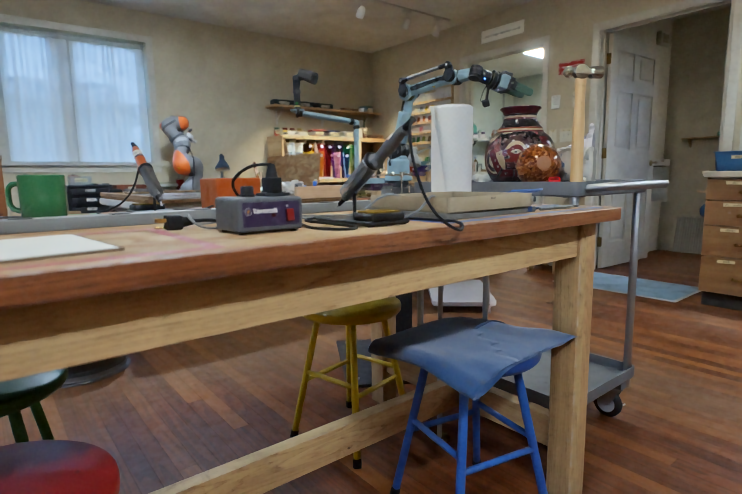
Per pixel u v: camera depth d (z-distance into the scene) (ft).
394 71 19.806
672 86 17.099
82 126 14.625
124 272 1.678
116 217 2.926
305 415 5.876
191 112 16.436
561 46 14.220
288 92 18.595
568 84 14.171
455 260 2.990
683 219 17.189
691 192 16.972
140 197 8.502
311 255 2.144
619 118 14.157
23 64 13.585
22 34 13.497
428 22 16.734
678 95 16.983
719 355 7.577
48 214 3.207
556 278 4.059
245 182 4.158
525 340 3.902
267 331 9.105
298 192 4.464
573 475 4.173
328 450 4.120
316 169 15.612
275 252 2.032
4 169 13.435
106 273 1.644
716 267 10.006
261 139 18.105
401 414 4.625
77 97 14.497
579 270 3.897
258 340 8.609
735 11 10.938
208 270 1.862
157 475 4.731
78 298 1.744
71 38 14.486
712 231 9.998
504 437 5.316
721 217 9.852
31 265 1.622
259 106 17.924
